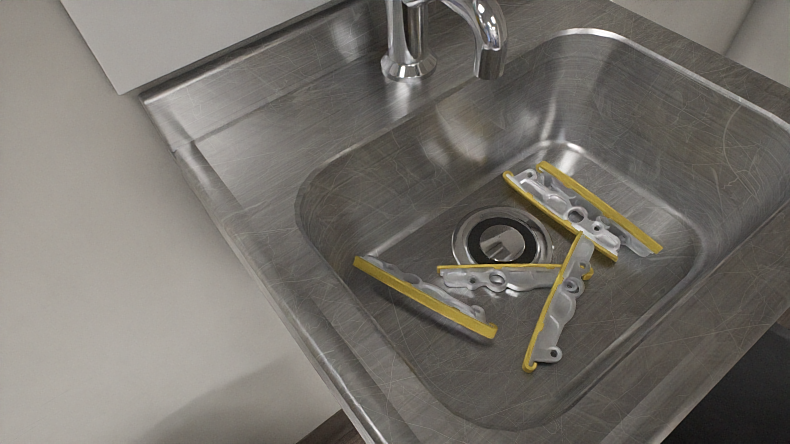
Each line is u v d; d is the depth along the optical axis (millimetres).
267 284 308
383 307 430
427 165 441
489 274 434
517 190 493
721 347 268
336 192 389
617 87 461
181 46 346
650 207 477
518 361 396
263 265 315
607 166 508
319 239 384
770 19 1006
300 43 391
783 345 660
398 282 418
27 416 486
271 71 391
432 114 407
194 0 332
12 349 425
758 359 702
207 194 353
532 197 479
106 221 403
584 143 519
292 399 842
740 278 293
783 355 670
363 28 420
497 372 392
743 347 268
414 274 435
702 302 285
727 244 412
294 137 384
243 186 357
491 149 488
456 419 255
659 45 425
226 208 344
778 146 372
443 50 438
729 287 290
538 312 420
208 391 661
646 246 430
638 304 419
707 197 438
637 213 473
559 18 457
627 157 487
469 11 316
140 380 559
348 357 277
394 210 449
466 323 400
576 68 471
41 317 423
